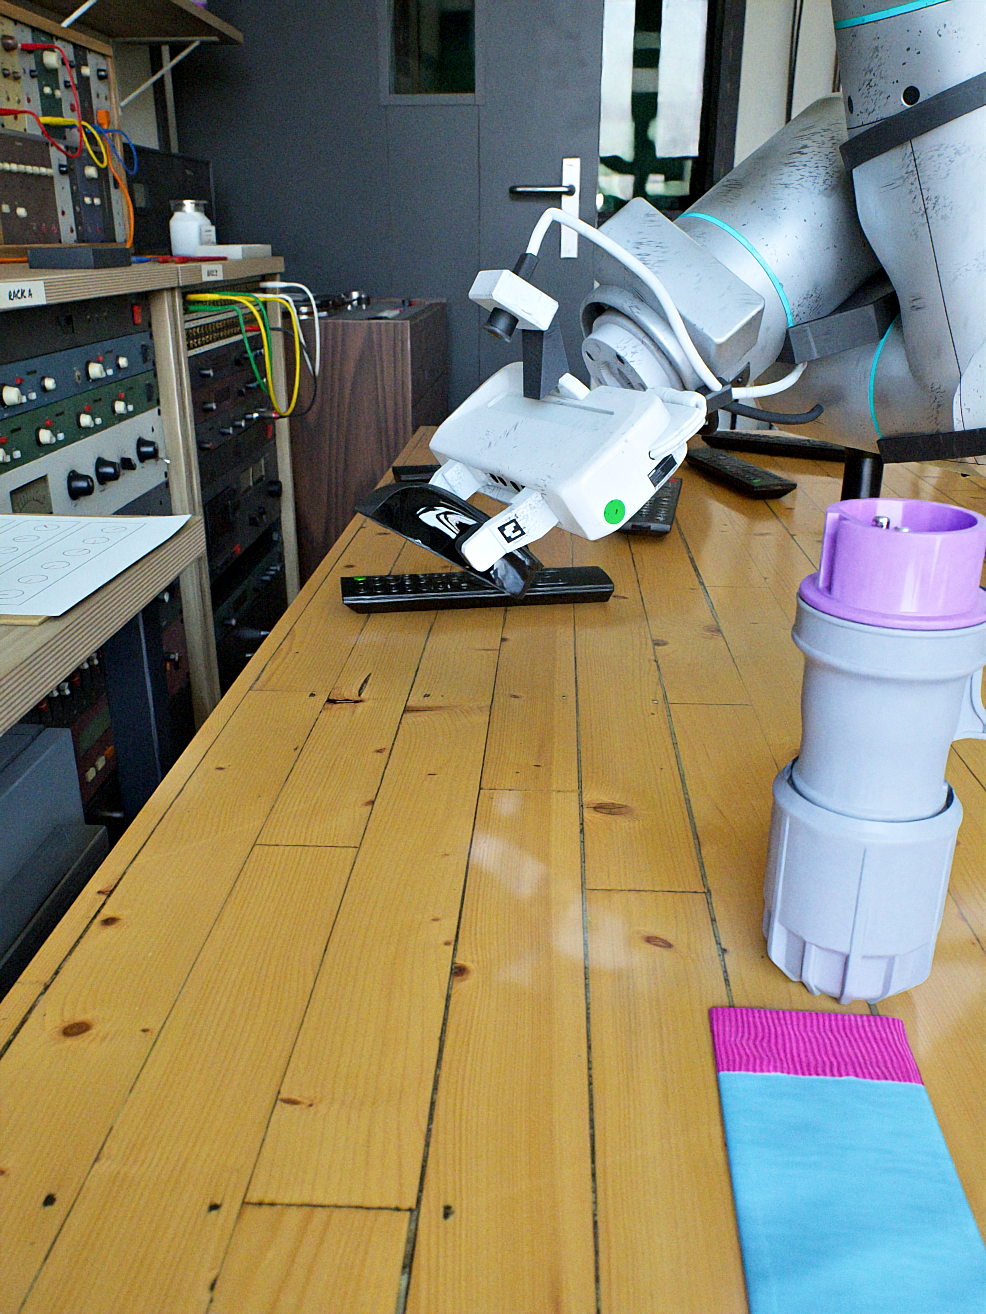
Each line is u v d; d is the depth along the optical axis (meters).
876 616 0.311
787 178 0.586
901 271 0.541
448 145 2.587
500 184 2.604
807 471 1.194
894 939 0.346
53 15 2.052
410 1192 0.295
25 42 1.402
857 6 0.491
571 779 0.518
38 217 1.448
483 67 2.515
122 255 1.221
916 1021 0.360
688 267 0.559
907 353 0.572
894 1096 0.325
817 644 0.327
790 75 3.577
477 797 0.501
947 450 0.566
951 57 0.476
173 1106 0.323
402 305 2.451
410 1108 0.323
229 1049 0.346
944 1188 0.294
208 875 0.440
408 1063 0.341
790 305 0.591
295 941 0.399
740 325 0.547
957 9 0.466
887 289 0.617
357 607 0.731
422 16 5.978
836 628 0.319
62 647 0.574
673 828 0.476
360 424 1.989
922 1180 0.296
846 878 0.340
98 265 1.157
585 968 0.385
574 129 2.541
